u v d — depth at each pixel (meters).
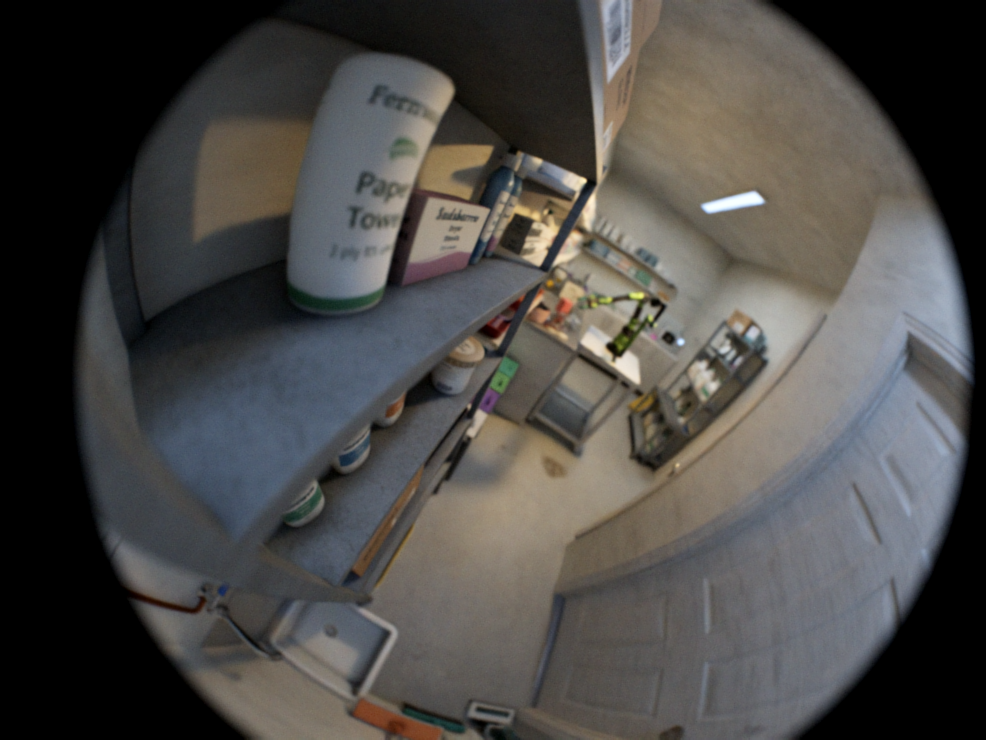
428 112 0.120
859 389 0.303
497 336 0.975
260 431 0.099
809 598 0.206
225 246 0.131
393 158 0.132
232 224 0.125
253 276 0.171
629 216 3.144
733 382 2.124
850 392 0.342
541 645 0.986
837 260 0.725
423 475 0.785
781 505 0.501
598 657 0.706
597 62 0.099
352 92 0.074
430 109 0.118
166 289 0.070
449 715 0.485
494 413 2.299
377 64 0.063
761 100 0.299
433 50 0.107
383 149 0.121
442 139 0.349
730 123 0.609
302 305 0.176
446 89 0.111
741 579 0.477
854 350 0.347
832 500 0.317
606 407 3.259
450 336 0.258
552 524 1.704
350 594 0.334
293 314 0.172
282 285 0.188
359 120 0.093
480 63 0.132
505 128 0.373
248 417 0.098
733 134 0.678
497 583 1.229
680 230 2.996
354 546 0.296
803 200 0.651
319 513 0.300
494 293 0.398
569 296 2.635
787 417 0.591
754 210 1.273
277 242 0.206
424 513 1.379
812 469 0.420
